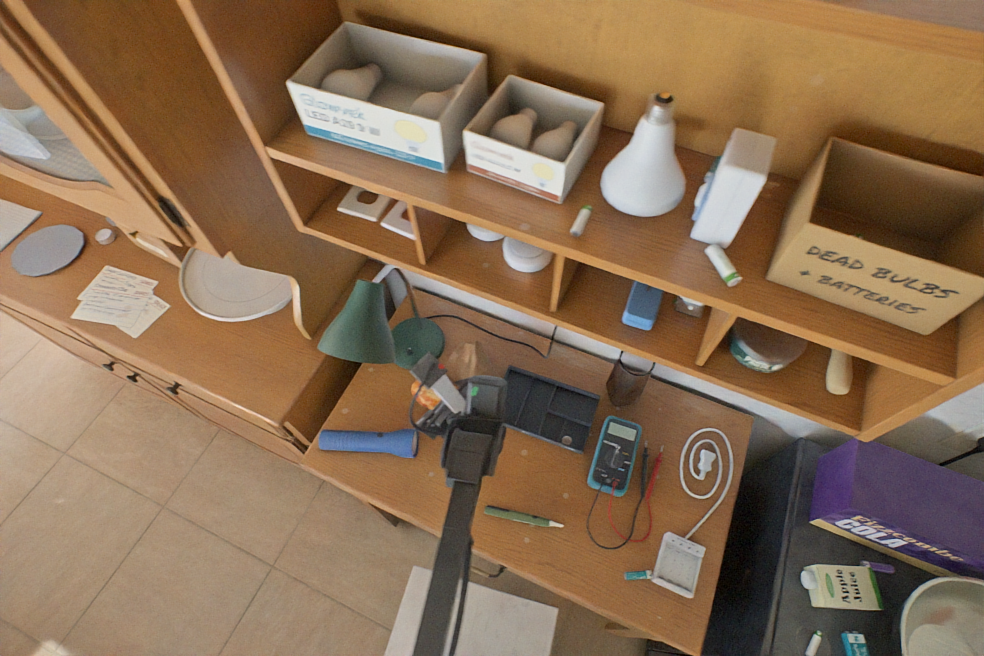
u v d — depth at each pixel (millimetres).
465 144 669
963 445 923
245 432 1552
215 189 775
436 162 633
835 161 555
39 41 538
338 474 1074
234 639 1590
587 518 1015
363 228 803
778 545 932
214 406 1318
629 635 1386
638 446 1095
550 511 1033
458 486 697
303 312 1097
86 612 1633
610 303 730
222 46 566
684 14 535
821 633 845
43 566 1701
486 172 631
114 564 1700
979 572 821
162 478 1835
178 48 647
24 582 1679
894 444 1016
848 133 563
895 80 506
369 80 684
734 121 605
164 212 745
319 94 613
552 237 592
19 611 1639
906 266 472
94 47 563
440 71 684
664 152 547
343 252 1158
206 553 1712
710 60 561
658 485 1054
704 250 580
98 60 571
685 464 1074
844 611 870
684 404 1139
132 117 625
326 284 1140
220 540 1731
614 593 959
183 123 689
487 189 630
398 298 1421
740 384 667
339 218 814
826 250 496
